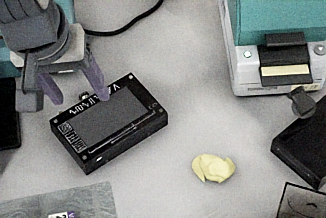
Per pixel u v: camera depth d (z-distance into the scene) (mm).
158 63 1062
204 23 1106
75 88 1036
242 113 1014
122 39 1087
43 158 972
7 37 753
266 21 944
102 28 1099
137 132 963
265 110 1017
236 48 972
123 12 1117
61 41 783
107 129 966
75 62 826
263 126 1003
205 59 1067
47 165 966
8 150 978
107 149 947
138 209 931
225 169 935
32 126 1000
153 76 1049
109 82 1043
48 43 769
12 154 975
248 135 994
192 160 972
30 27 748
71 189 945
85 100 989
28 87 773
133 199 939
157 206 933
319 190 948
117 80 1009
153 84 1041
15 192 943
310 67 975
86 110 983
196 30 1098
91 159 938
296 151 944
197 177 957
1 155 974
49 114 1011
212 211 930
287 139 954
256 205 935
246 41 966
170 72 1053
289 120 1008
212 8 1123
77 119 975
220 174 936
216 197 941
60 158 972
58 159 971
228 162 952
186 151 979
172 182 953
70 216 916
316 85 1009
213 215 927
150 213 928
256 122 1006
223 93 1033
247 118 1010
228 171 938
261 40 967
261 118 1010
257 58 962
